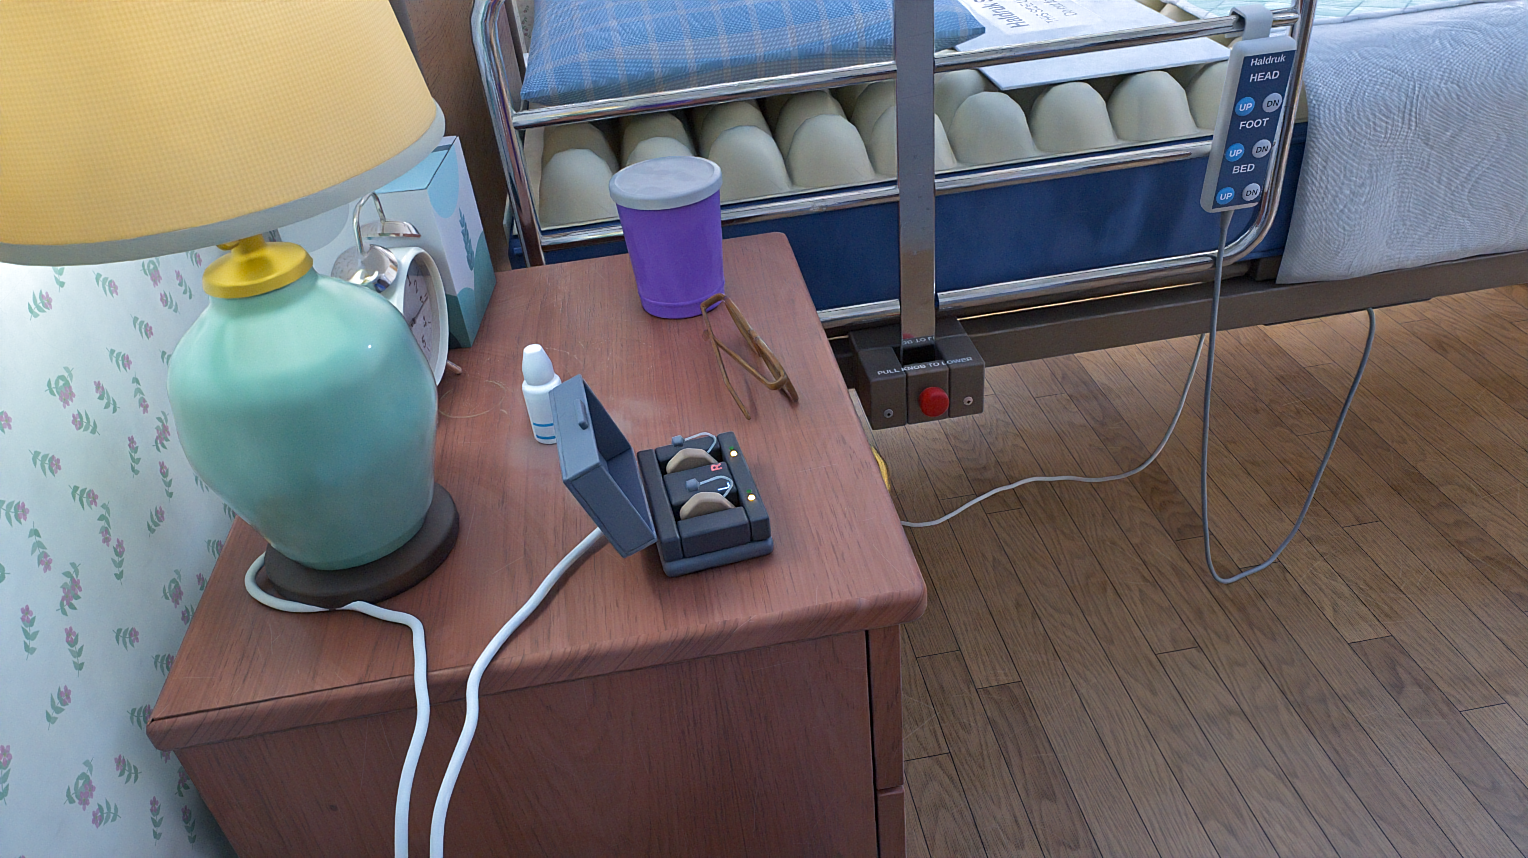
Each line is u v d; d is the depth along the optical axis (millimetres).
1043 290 1073
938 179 1003
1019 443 1693
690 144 1133
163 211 402
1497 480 1519
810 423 690
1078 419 1732
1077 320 1166
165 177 398
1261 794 1139
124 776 544
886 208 1065
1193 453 1632
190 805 603
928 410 1063
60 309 553
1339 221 1121
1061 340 1177
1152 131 1085
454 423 728
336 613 580
